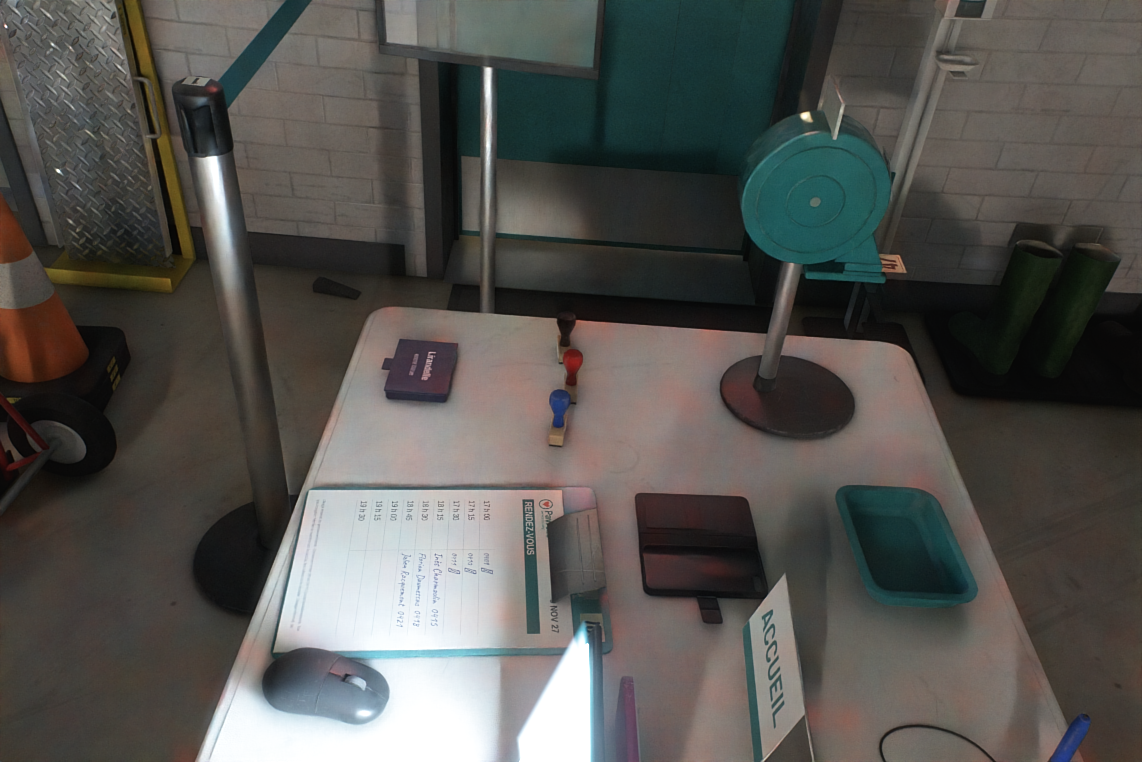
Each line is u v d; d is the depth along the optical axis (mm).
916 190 2657
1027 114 2528
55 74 2525
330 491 1100
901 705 932
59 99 2559
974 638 1000
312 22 2464
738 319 2790
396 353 1290
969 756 897
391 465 1145
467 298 2795
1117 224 2699
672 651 961
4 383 2266
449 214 2903
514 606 987
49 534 2027
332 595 986
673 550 1060
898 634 997
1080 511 2258
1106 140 2563
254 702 893
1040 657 1931
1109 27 2403
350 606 976
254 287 1627
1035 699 949
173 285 2747
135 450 2232
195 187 1501
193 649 1826
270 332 2617
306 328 2641
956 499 1158
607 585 1021
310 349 2568
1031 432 2471
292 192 2741
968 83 2486
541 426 1216
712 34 2669
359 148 2653
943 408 2527
